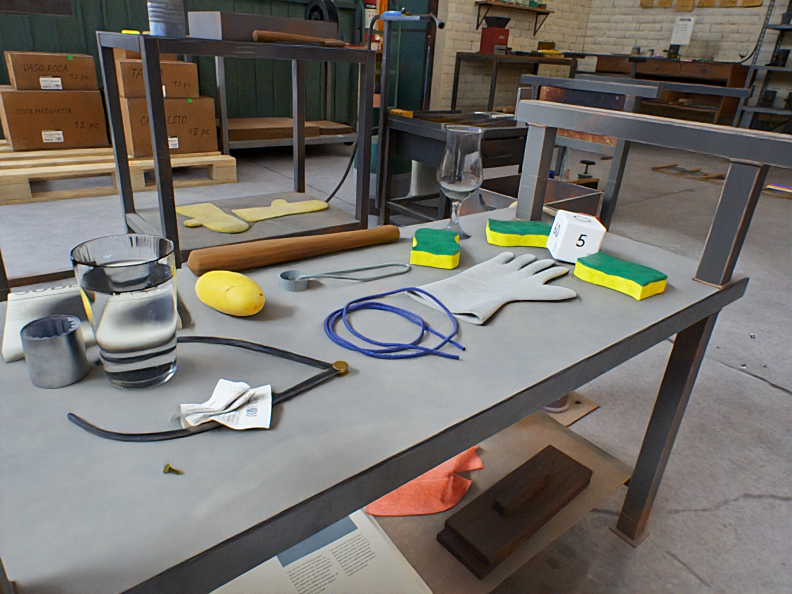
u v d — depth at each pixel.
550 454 0.970
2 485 0.370
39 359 0.459
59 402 0.455
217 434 0.431
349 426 0.451
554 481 0.908
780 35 5.416
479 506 0.848
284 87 4.592
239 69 4.294
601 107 2.203
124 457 0.402
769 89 5.602
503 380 0.529
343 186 3.365
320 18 3.849
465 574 0.772
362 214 2.174
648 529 1.031
